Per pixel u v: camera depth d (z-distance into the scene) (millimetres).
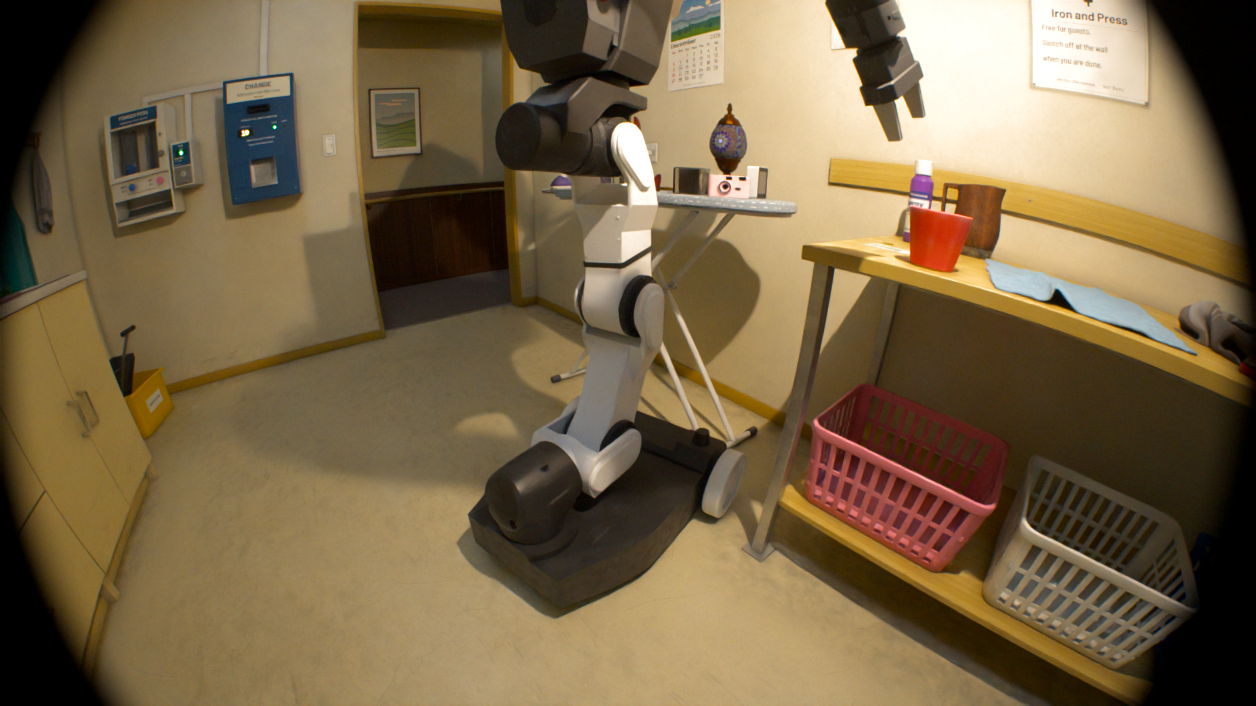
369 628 737
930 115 867
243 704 475
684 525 1056
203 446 1238
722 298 1662
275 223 1774
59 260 877
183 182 1258
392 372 1950
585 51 567
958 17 696
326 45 1590
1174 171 401
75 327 649
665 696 657
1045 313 404
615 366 952
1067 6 461
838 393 1339
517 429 1539
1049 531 631
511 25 600
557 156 629
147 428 1211
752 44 1217
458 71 3145
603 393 965
